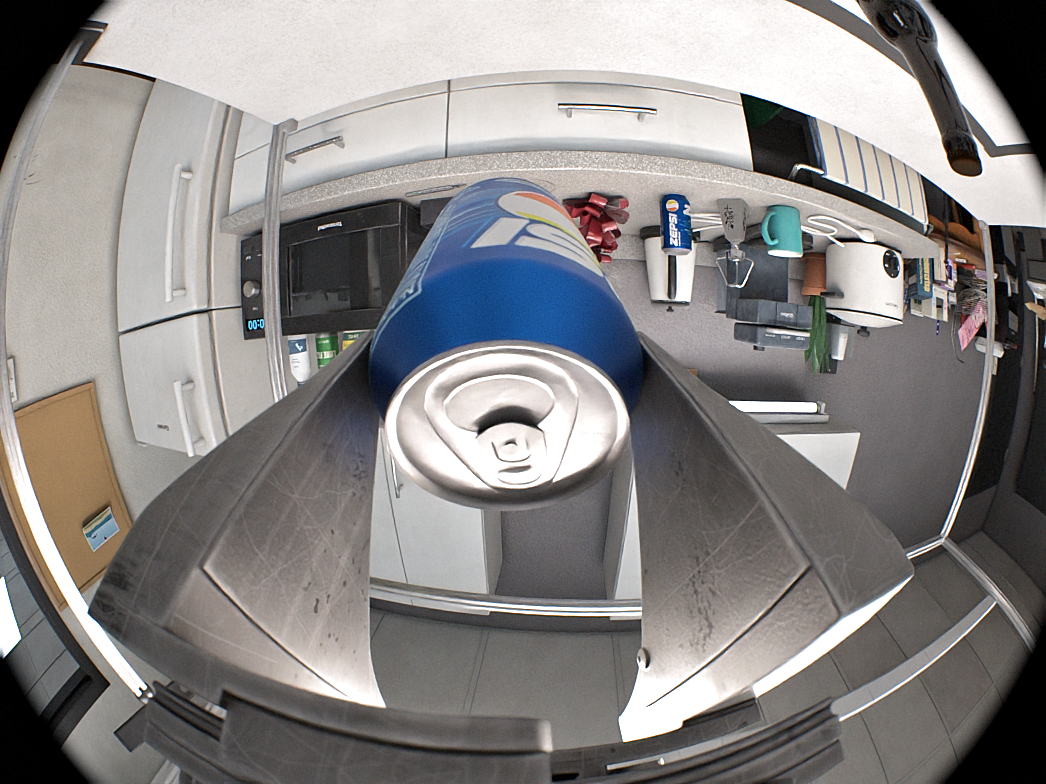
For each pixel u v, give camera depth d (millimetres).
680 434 65
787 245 542
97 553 522
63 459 447
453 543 1059
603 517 1337
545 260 64
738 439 52
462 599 534
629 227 950
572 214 689
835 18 92
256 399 858
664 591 68
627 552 1005
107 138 374
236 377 776
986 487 1007
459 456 77
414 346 63
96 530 542
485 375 62
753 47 207
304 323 714
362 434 79
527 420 70
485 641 1471
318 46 227
